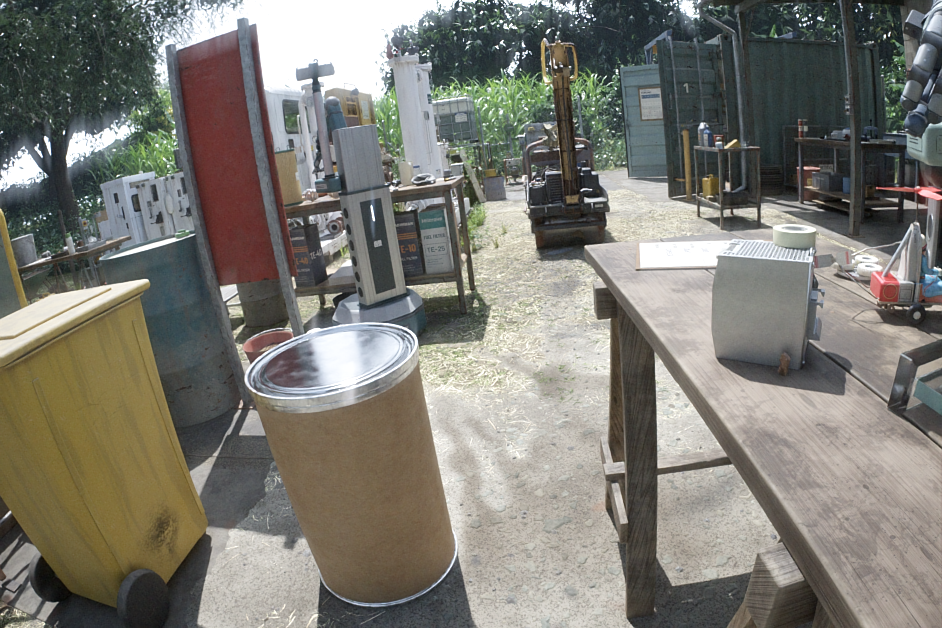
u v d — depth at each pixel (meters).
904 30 0.324
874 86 6.393
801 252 0.549
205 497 1.670
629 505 1.031
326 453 1.020
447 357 2.700
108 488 1.040
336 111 2.755
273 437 1.055
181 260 2.088
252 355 2.374
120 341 1.149
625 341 0.995
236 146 1.996
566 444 1.818
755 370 0.542
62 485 0.899
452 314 3.349
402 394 1.091
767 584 0.318
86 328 1.026
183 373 2.150
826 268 0.849
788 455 0.391
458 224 5.961
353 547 1.109
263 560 1.364
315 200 3.336
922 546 0.254
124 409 1.142
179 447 1.366
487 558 1.329
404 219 3.199
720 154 4.565
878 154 6.382
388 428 1.066
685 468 1.138
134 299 1.211
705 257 0.992
